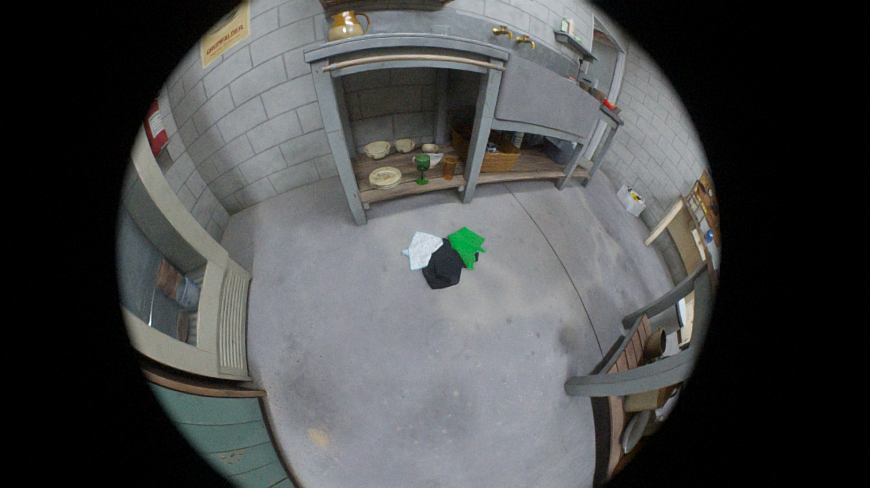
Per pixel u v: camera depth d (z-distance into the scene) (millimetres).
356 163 1067
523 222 1009
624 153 1162
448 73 768
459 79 722
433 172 997
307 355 603
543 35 464
